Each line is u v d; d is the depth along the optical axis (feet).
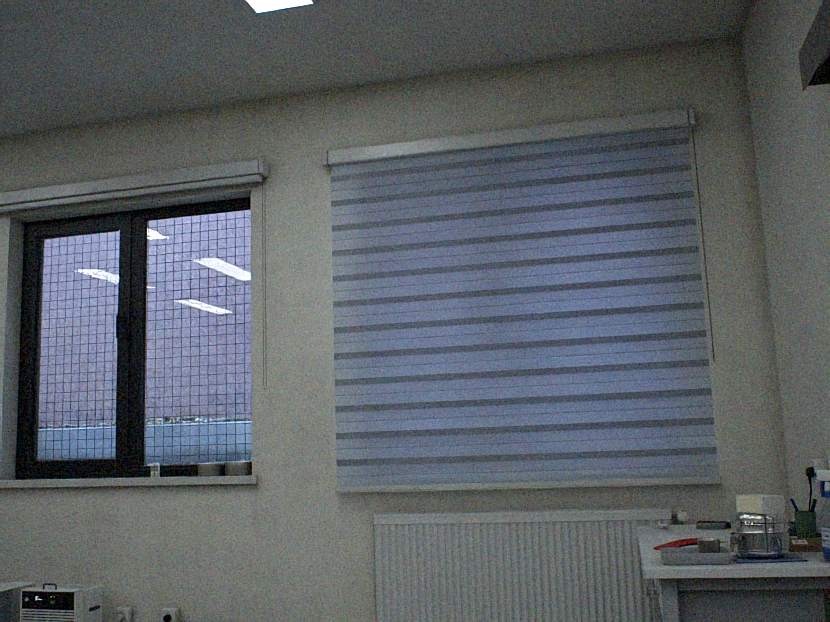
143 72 13.509
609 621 11.795
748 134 12.720
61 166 15.576
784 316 11.296
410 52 13.199
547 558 12.123
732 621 7.956
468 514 12.473
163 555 13.970
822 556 8.114
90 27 11.975
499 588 12.234
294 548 13.457
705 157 12.823
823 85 8.444
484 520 12.405
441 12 11.982
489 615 12.194
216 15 11.812
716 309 12.465
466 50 13.197
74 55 12.807
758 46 11.619
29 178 15.711
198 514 13.928
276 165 14.518
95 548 14.284
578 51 13.354
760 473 11.993
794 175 10.075
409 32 12.544
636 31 12.733
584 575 11.966
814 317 9.600
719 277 12.521
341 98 14.412
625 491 12.397
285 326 14.045
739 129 12.762
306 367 13.853
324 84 14.265
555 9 11.999
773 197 11.443
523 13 12.087
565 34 12.768
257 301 14.231
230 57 13.123
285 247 14.253
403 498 13.161
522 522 12.277
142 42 12.502
